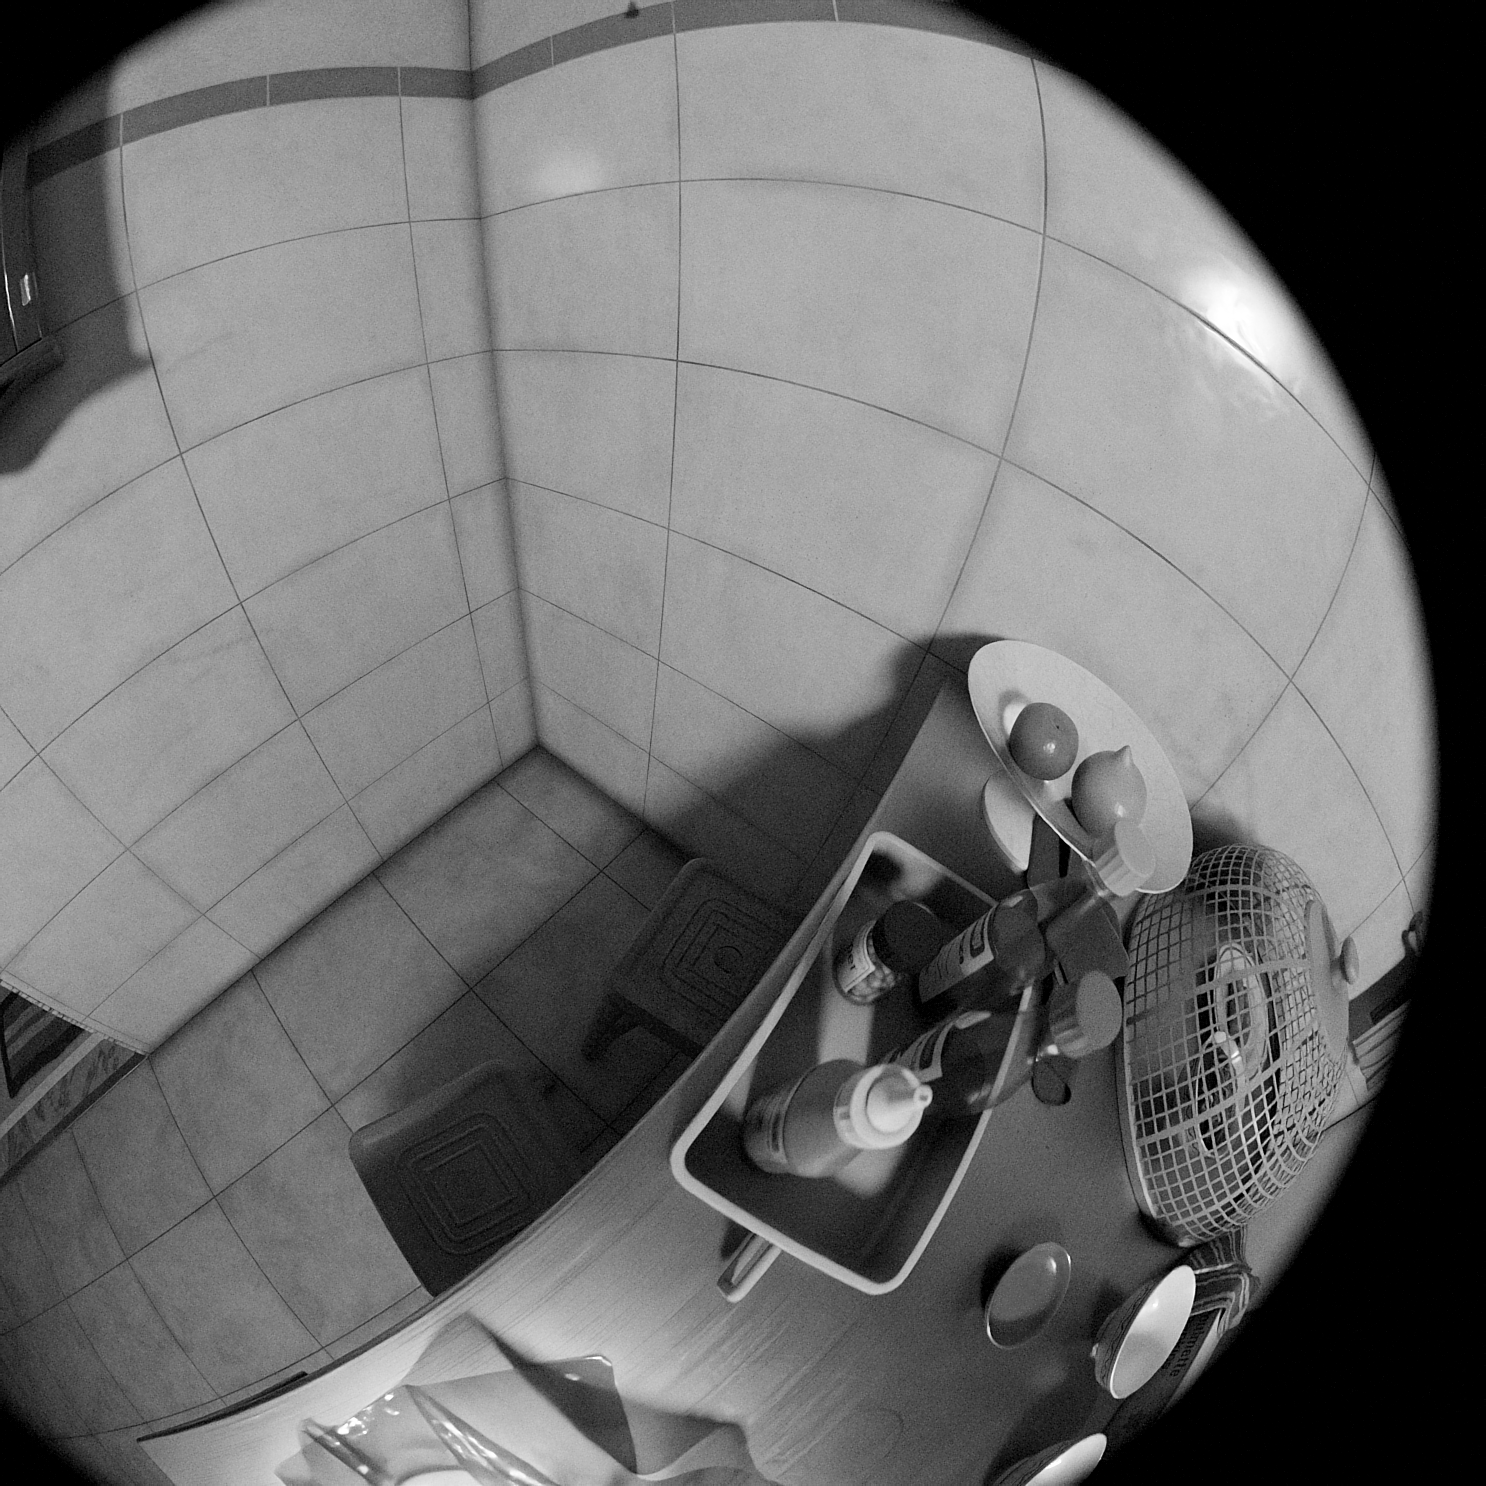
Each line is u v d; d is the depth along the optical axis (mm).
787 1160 177
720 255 373
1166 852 234
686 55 152
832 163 212
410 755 1115
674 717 965
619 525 770
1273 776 195
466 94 281
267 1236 659
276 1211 700
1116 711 327
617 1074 919
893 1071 148
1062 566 342
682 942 636
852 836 793
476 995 1028
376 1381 145
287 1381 249
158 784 679
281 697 797
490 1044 962
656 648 888
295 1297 579
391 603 867
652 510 705
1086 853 243
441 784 1247
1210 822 289
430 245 484
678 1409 138
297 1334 520
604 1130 849
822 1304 174
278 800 900
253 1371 424
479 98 291
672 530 704
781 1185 225
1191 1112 136
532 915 1143
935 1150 214
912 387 352
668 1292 192
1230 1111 110
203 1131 785
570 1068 930
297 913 1087
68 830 565
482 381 715
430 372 644
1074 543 318
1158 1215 113
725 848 1092
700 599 749
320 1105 862
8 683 402
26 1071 747
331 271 427
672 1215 223
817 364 405
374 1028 977
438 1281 378
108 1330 346
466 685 1129
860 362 372
